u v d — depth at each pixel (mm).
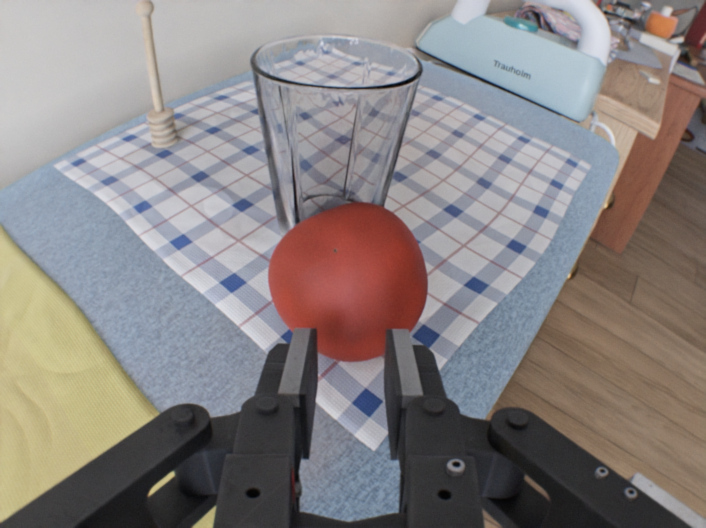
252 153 303
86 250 227
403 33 663
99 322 194
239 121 335
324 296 157
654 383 1180
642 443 1035
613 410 1114
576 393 1154
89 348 183
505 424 91
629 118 560
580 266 1531
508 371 199
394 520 70
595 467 75
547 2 393
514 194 293
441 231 259
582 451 80
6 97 265
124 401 168
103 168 283
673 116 1183
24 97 277
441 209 274
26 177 274
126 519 70
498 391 194
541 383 1176
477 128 358
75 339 185
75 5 271
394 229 166
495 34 440
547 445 84
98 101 338
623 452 1018
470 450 91
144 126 325
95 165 285
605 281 1487
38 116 296
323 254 159
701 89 1064
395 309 159
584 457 79
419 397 102
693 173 2261
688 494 922
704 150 2575
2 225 236
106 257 224
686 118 1155
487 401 187
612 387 1170
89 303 202
